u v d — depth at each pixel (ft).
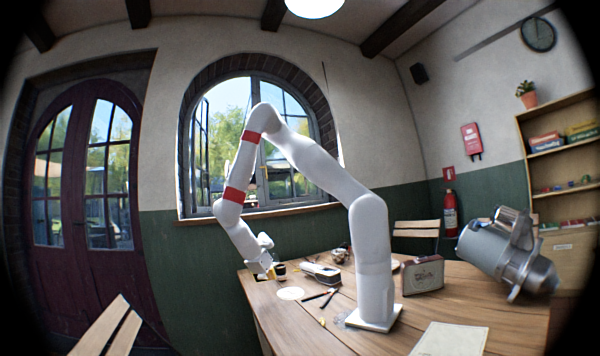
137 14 2.698
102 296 2.565
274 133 2.060
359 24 5.122
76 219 2.630
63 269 2.123
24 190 1.699
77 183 2.780
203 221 3.253
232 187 1.776
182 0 3.236
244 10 4.207
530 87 2.145
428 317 1.114
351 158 4.979
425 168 6.409
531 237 0.744
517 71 2.675
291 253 3.915
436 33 4.883
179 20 3.662
